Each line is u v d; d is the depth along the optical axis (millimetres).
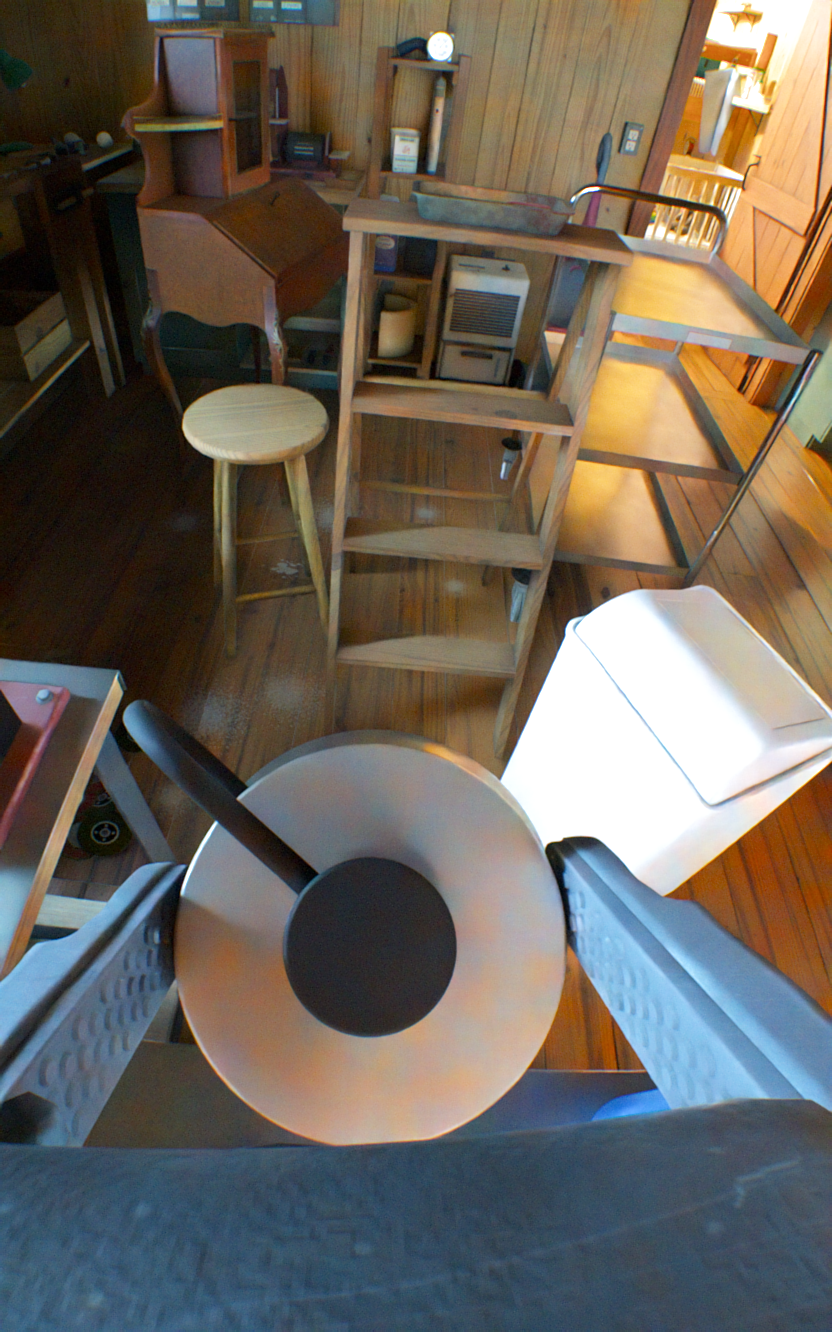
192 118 1439
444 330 2555
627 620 883
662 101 2118
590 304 1025
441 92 1938
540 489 1938
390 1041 100
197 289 1609
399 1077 99
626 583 1985
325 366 2627
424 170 2194
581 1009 1136
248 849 105
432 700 1603
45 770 455
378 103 1943
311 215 1800
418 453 2393
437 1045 100
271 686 1586
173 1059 402
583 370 1042
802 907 1300
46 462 2163
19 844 415
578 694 965
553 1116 399
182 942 104
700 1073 61
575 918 105
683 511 2302
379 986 96
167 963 102
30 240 2585
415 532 1237
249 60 1428
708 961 71
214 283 1584
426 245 2348
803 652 1849
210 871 108
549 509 1198
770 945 1239
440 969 97
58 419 2366
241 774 1411
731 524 2279
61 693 487
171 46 1321
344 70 2105
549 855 122
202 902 106
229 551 1406
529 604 1293
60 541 1884
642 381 1826
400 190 2428
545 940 106
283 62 2086
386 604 1822
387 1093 98
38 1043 63
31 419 2354
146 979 91
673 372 1904
